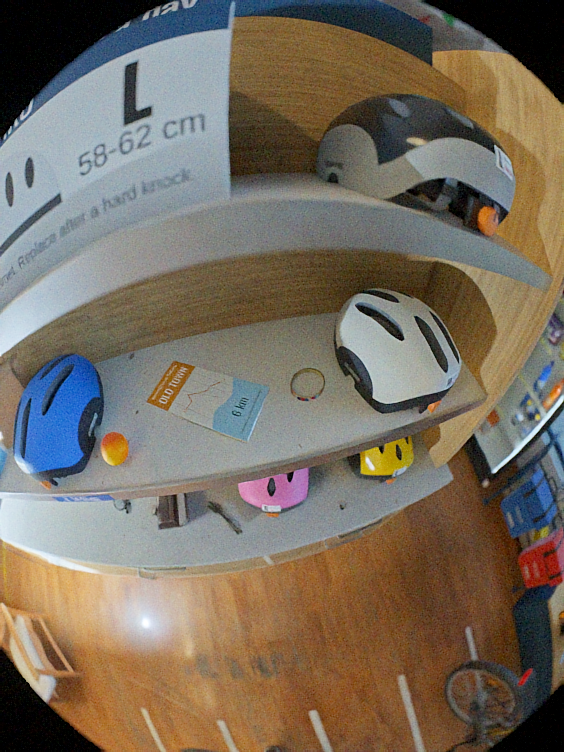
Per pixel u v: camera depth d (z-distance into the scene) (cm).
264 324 52.2
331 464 65.2
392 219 13.1
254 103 20.7
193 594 104.1
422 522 133.8
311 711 61.7
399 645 86.3
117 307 38.4
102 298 35.6
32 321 9.1
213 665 78.0
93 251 9.0
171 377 41.9
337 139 17.6
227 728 48.2
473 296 41.7
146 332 45.1
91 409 32.6
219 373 42.7
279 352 47.1
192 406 38.3
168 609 95.2
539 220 18.4
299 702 66.3
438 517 134.8
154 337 46.7
